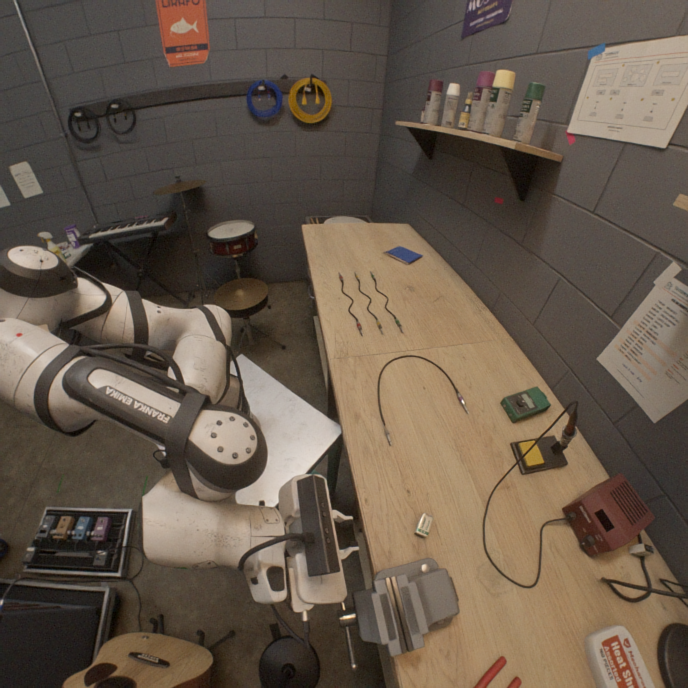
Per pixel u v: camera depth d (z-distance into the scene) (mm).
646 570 357
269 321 2334
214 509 285
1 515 970
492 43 694
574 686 254
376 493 547
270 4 1199
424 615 292
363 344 882
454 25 838
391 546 464
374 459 607
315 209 2323
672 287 388
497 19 636
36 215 1719
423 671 300
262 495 633
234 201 2136
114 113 1390
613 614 319
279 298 2578
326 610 926
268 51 1404
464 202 1111
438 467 590
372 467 592
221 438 265
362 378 783
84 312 373
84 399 229
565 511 474
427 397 739
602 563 390
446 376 795
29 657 412
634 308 477
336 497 1330
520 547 441
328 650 805
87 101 1323
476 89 707
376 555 451
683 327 373
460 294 1125
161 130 1611
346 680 723
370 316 986
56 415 235
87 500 1142
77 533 928
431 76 1108
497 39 668
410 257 1325
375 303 1044
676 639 257
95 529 963
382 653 683
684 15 243
